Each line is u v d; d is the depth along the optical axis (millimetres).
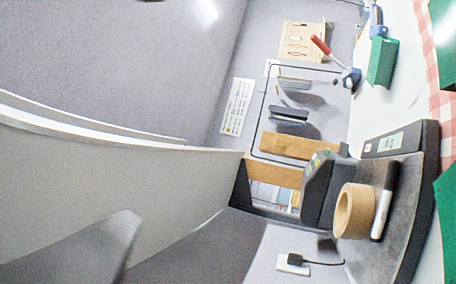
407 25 339
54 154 139
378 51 409
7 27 599
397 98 359
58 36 879
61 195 140
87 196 170
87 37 1060
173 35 1881
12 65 646
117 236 52
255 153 2627
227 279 275
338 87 2652
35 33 748
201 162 445
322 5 3263
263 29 3403
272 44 3237
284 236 533
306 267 333
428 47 252
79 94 1045
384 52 396
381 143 323
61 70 920
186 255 334
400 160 226
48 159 132
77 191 159
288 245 468
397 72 377
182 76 2117
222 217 617
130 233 56
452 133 160
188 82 2242
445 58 158
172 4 1792
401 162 222
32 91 758
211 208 547
